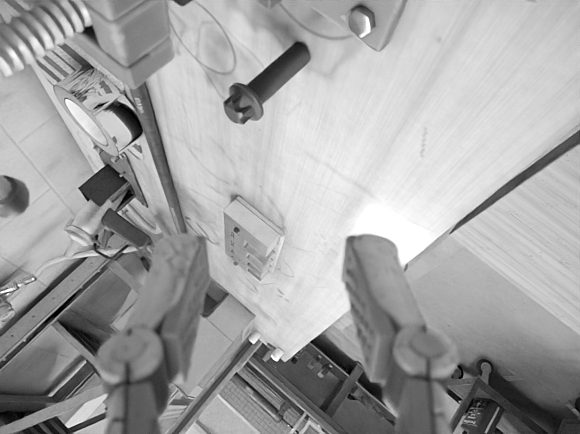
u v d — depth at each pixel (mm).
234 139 455
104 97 553
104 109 553
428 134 271
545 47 189
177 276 100
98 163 1021
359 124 307
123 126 574
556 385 2178
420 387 77
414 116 268
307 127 352
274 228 552
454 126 253
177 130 543
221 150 498
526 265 599
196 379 1013
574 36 179
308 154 380
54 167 1055
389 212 362
